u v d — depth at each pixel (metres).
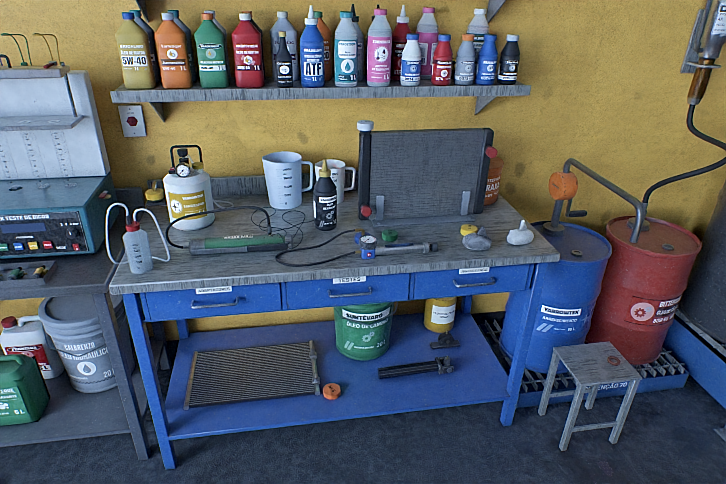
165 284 1.562
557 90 2.207
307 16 1.898
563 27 2.081
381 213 1.943
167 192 1.797
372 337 2.229
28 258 1.718
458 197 1.978
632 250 2.181
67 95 1.729
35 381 1.934
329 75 1.909
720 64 2.281
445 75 1.862
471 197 1.991
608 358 2.042
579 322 2.204
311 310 2.533
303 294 1.702
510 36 1.859
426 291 1.785
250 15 1.700
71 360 1.989
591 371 1.985
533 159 2.346
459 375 2.222
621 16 2.101
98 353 1.997
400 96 1.835
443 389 2.146
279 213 2.003
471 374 2.229
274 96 1.760
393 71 1.941
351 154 2.183
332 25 1.927
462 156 1.902
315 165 2.066
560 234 2.261
